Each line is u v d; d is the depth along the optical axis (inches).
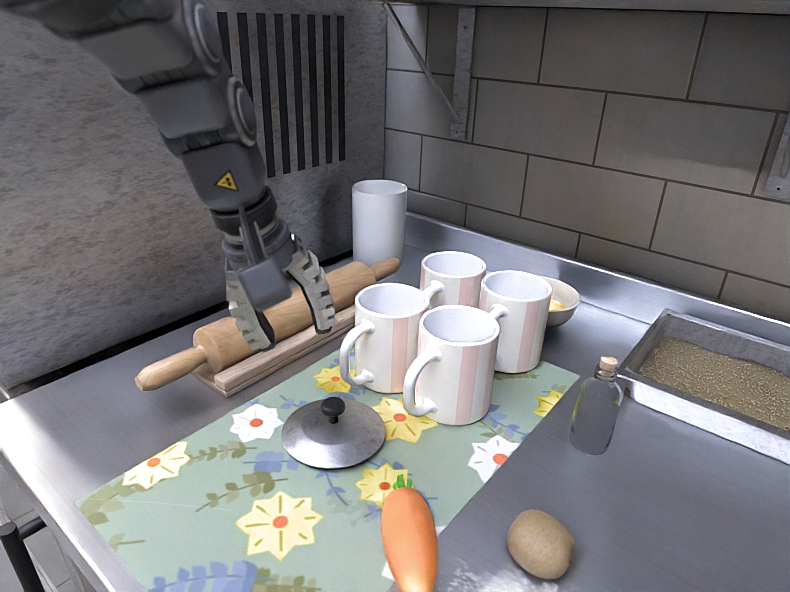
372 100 36.38
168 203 27.18
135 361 25.60
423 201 38.42
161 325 29.03
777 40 23.07
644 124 27.65
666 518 18.24
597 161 29.80
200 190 13.93
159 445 20.68
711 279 28.05
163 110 12.16
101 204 24.59
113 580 15.63
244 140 13.30
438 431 21.86
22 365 23.98
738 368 25.69
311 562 16.39
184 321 32.16
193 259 29.33
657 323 27.15
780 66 23.31
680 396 21.79
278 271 12.22
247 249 13.33
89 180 23.86
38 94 21.29
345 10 32.19
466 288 26.09
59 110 22.06
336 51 32.64
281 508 18.18
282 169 32.22
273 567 16.20
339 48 32.72
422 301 24.17
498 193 34.40
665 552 17.03
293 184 33.25
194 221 28.66
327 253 37.57
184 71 11.41
